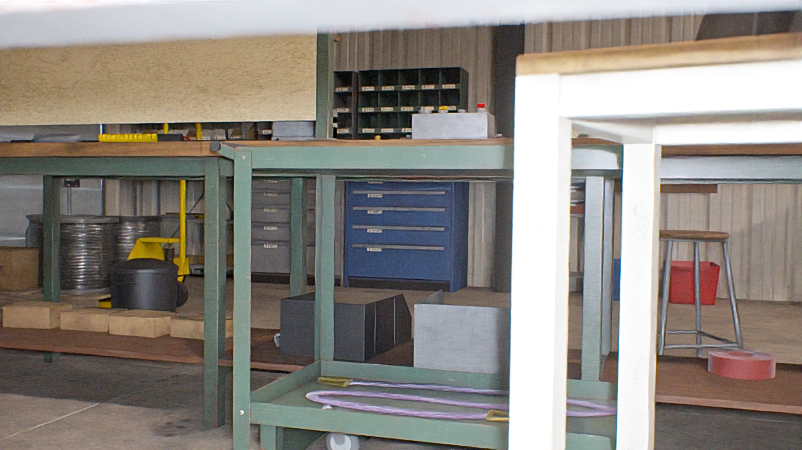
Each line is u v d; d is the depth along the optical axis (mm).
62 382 3140
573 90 628
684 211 6255
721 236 2967
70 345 2736
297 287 3139
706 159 2099
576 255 6510
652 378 955
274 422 1826
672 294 5798
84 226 4925
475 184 6740
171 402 2860
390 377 2266
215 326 2537
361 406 1970
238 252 1836
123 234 5375
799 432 2591
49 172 2712
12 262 5056
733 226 6154
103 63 2598
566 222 660
